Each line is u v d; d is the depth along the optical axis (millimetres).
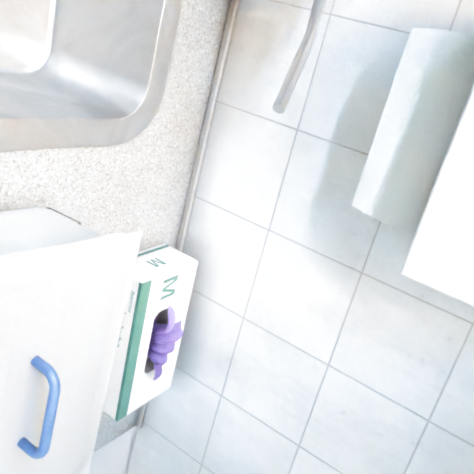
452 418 721
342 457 822
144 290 762
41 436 551
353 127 722
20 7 721
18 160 595
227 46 795
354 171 732
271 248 823
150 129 748
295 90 757
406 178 632
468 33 630
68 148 645
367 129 713
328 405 818
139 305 767
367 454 798
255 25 771
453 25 637
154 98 726
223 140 834
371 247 739
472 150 534
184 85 770
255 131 802
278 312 836
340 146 737
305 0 726
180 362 964
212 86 818
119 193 749
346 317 777
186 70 761
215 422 945
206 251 889
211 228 876
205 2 737
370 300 753
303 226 787
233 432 927
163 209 845
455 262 562
